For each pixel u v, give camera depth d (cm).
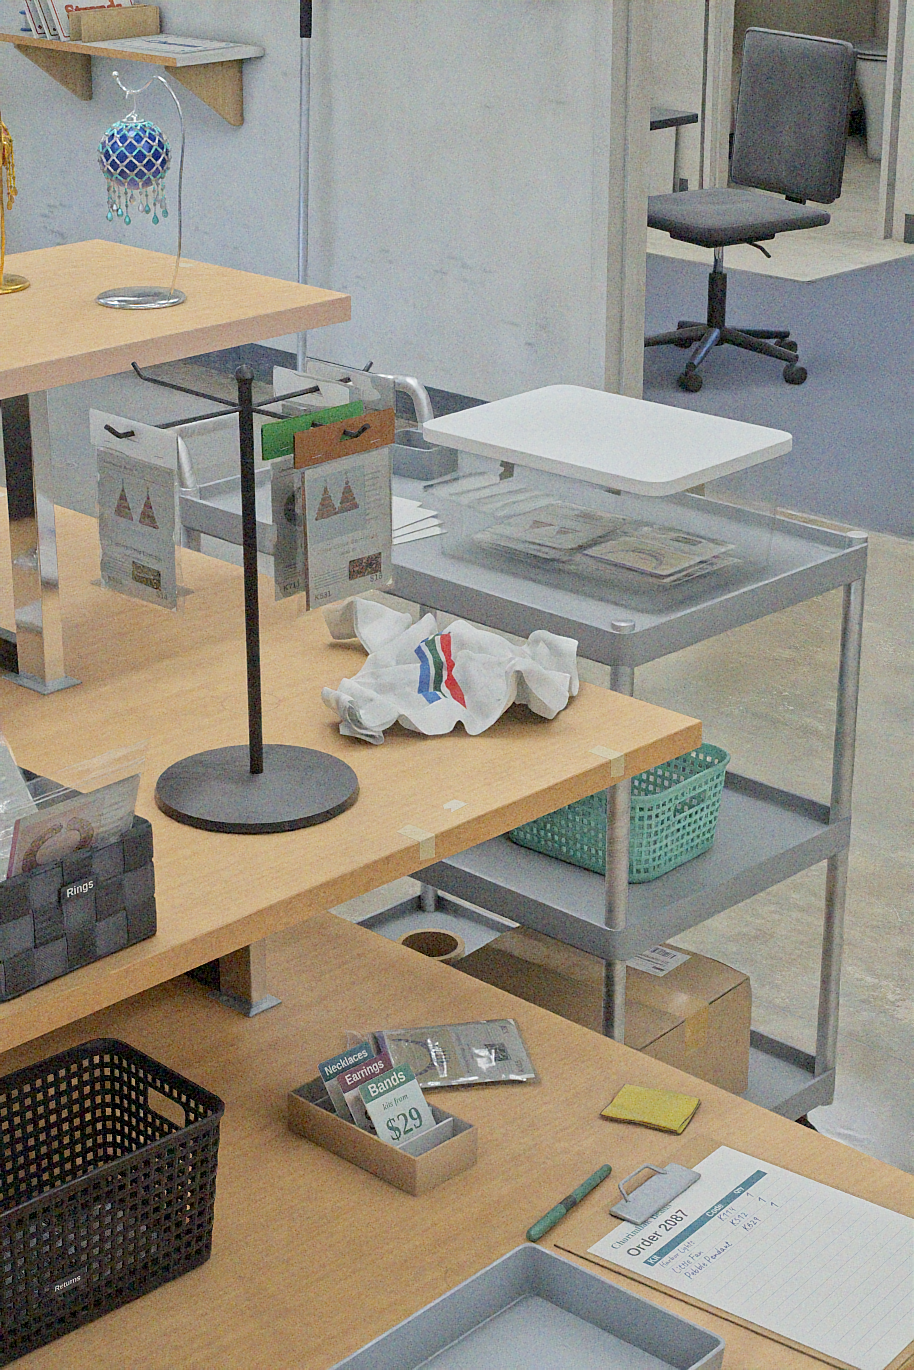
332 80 646.4
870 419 660.4
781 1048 319.3
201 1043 252.1
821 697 476.4
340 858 205.4
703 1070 302.8
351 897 204.2
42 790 197.0
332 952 270.5
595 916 280.7
